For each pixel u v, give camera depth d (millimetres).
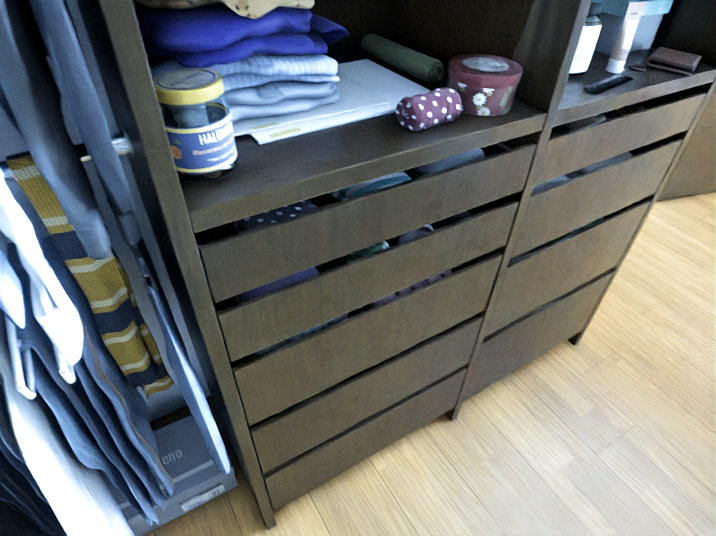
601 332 1628
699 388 1448
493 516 1147
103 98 771
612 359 1536
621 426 1344
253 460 866
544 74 689
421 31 895
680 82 879
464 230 782
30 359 562
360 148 600
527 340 1286
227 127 505
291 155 582
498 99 675
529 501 1176
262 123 634
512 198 837
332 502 1168
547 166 802
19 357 525
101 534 649
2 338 569
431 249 764
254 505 1157
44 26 305
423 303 855
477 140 659
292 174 545
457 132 645
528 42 694
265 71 593
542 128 727
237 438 791
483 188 739
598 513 1153
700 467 1246
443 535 1112
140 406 938
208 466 1112
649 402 1408
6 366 548
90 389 664
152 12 550
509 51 731
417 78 815
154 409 1306
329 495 1182
